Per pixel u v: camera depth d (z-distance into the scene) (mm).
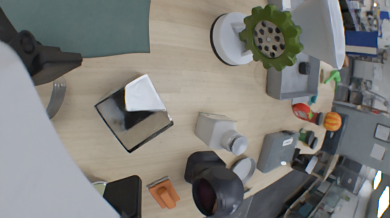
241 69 344
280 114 474
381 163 1108
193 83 293
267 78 394
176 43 258
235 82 344
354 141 1577
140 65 237
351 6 1419
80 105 200
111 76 217
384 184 2269
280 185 2759
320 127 783
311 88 515
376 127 1251
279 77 353
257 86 384
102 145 230
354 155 1551
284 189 2997
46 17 133
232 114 361
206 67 298
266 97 414
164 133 286
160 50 247
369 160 1304
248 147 424
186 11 250
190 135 316
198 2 256
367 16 1891
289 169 653
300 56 469
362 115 1476
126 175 263
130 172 266
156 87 259
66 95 184
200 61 289
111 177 248
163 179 299
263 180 532
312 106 625
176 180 325
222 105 340
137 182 97
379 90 3994
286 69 434
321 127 797
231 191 223
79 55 68
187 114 301
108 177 245
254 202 2344
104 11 182
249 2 314
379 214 1526
